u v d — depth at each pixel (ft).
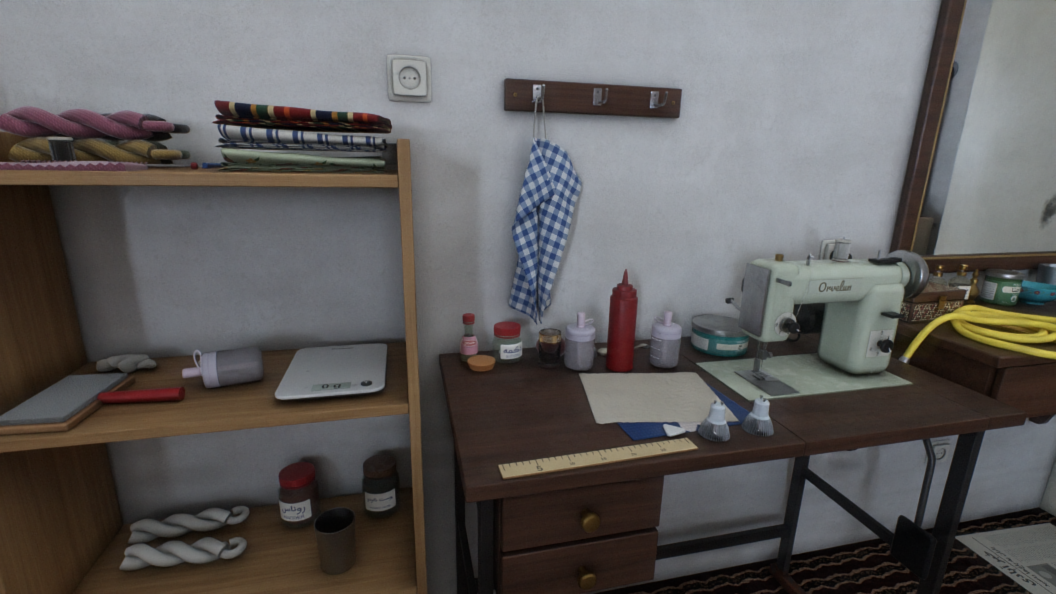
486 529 2.414
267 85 3.026
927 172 4.246
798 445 2.581
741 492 4.799
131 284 3.124
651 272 3.967
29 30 2.701
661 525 4.665
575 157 3.587
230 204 3.142
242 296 3.295
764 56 3.732
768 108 3.847
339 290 3.433
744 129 3.844
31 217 2.714
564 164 3.379
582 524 2.331
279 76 3.029
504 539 2.342
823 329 3.569
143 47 2.837
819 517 5.146
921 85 4.119
